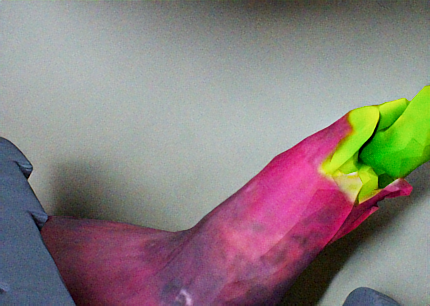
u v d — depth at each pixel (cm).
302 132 17.8
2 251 12.0
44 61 17.2
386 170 13.3
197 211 18.6
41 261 12.2
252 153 18.0
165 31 16.9
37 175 18.2
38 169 18.2
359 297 15.9
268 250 13.4
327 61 17.1
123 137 17.9
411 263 19.2
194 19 16.8
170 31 16.9
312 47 17.0
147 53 17.1
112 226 15.8
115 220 18.7
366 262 19.1
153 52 17.1
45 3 16.7
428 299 19.6
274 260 13.5
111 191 18.4
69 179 18.3
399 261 19.1
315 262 19.1
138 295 14.1
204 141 17.9
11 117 17.7
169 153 18.0
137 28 16.9
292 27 16.9
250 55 17.1
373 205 13.6
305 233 13.4
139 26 16.8
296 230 13.3
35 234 12.5
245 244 13.4
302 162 13.2
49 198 18.5
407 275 19.3
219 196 18.4
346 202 13.2
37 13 16.7
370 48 17.0
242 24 16.8
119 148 18.0
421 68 17.2
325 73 17.3
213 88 17.4
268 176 13.5
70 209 18.6
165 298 13.9
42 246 12.4
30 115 17.7
